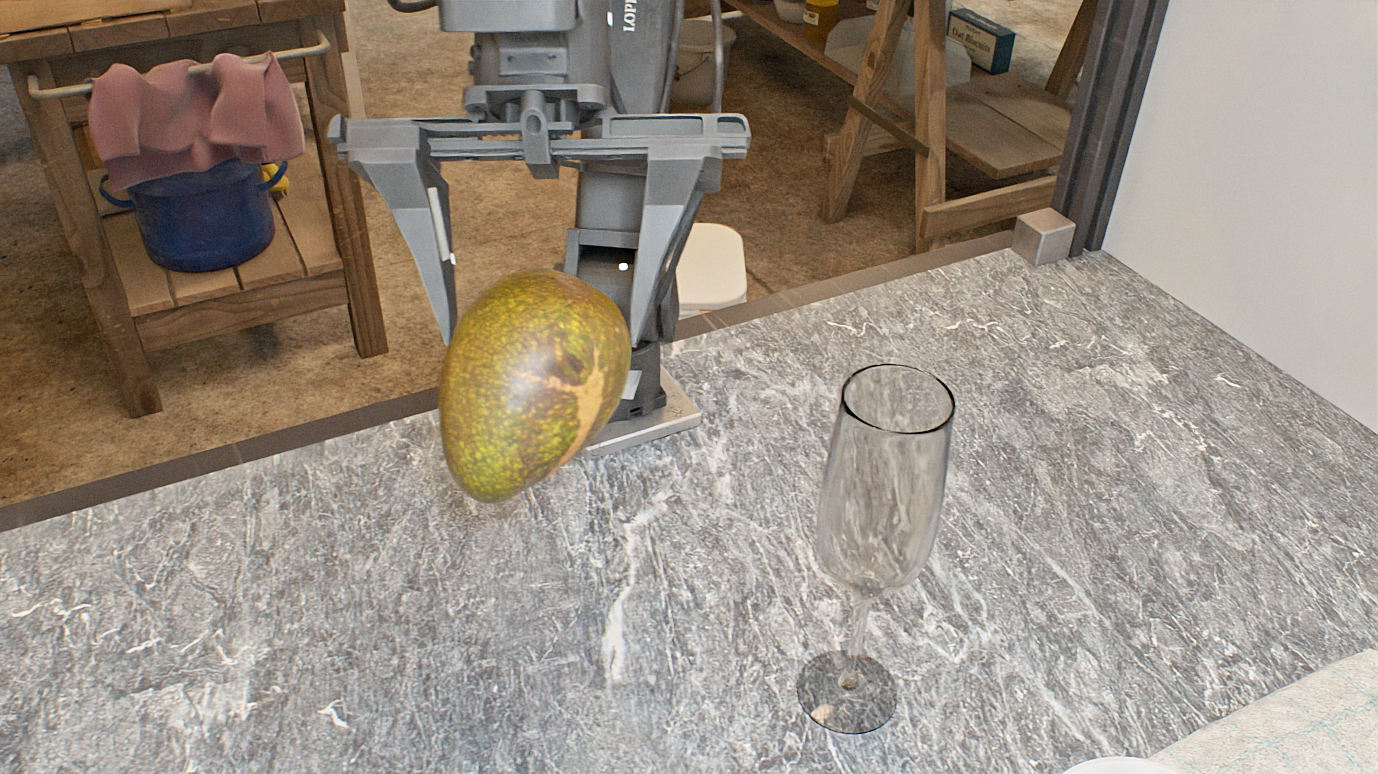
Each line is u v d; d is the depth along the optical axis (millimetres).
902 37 3062
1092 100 962
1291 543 748
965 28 2902
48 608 678
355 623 677
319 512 750
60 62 1735
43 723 614
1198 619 694
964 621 689
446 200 493
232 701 630
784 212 2811
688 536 741
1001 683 653
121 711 622
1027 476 795
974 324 943
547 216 2767
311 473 780
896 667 661
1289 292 877
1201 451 821
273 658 654
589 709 632
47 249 2598
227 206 2044
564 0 378
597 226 729
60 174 1816
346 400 2185
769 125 3207
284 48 1884
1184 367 903
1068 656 670
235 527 737
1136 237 1004
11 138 3049
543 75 445
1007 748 618
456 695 638
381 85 3369
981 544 742
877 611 694
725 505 765
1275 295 889
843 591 706
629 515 755
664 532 744
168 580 699
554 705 634
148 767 595
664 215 455
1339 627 691
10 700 625
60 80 1749
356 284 2186
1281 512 772
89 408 2146
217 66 1745
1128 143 977
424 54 3566
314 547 725
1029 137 2585
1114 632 685
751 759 609
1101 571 725
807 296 976
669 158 440
